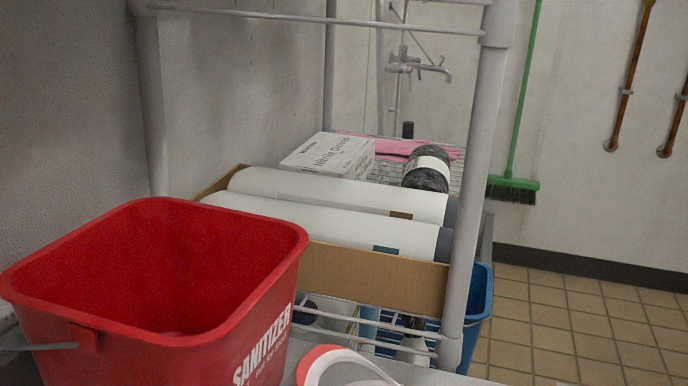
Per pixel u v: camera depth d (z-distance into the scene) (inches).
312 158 38.95
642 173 90.36
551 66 87.97
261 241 22.29
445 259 26.39
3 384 19.92
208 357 15.77
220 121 34.41
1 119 18.89
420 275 26.21
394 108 91.44
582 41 85.45
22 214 20.39
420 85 94.65
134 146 26.32
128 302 23.17
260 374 19.79
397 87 89.47
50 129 21.08
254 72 38.18
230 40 34.07
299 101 48.08
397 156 47.42
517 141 93.82
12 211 19.93
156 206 23.30
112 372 16.68
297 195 32.03
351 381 23.18
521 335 83.11
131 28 24.79
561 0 84.11
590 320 87.43
